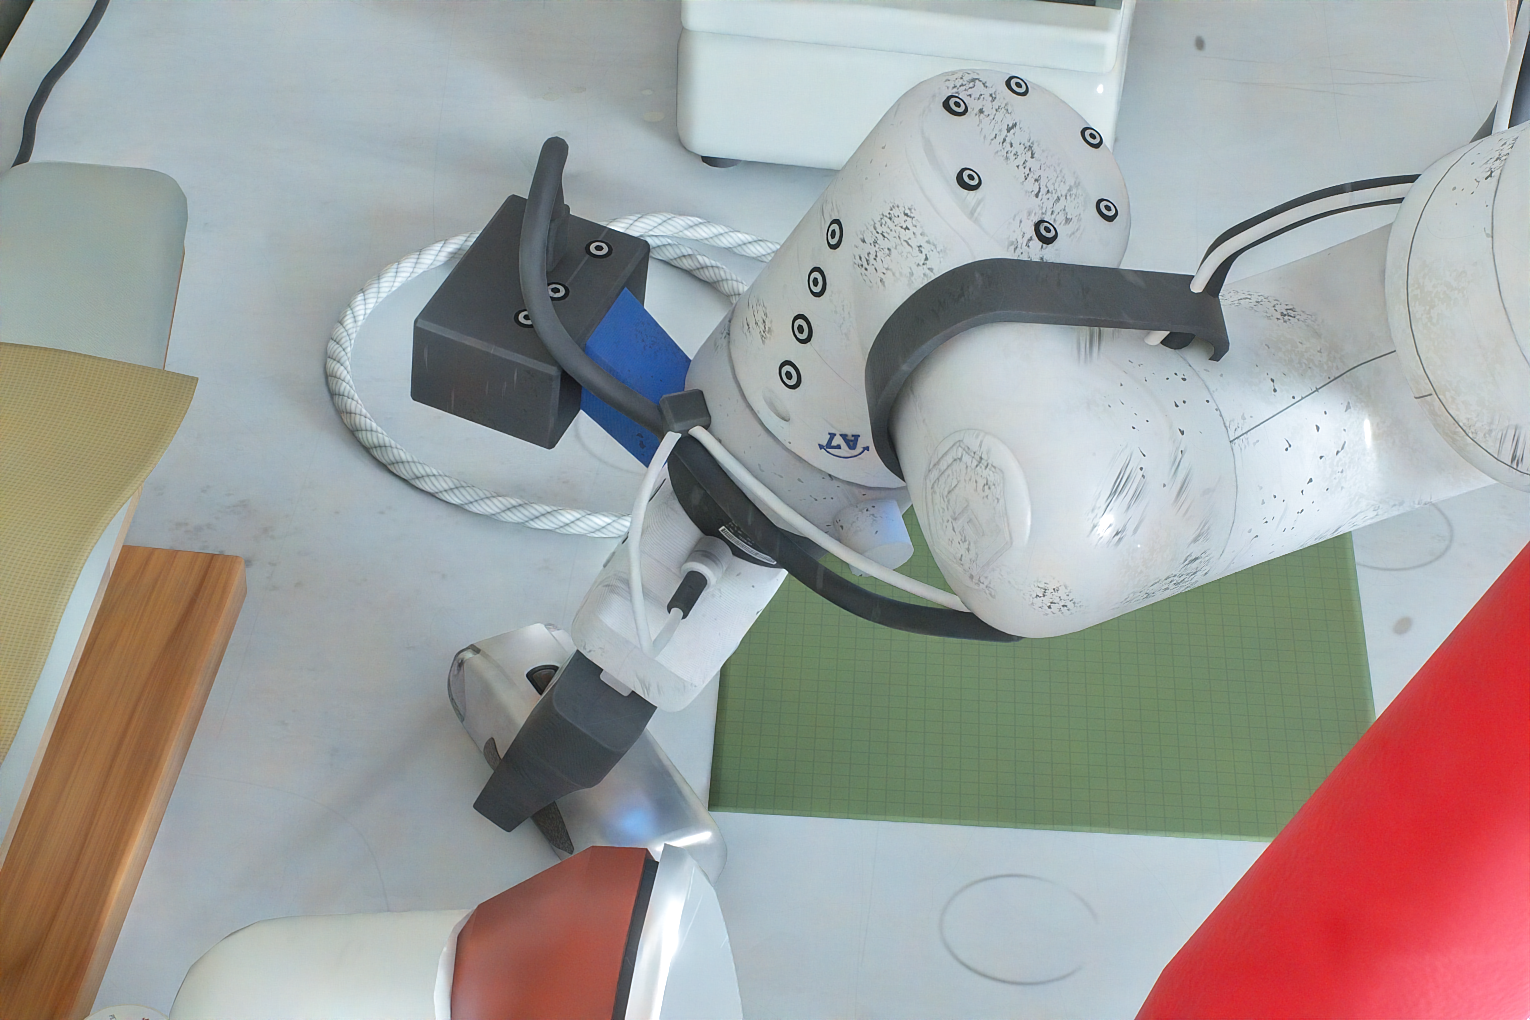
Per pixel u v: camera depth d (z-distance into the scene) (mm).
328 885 1163
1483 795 325
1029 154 975
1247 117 1558
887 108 1470
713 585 1063
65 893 1130
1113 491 928
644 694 1076
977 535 941
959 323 942
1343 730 1239
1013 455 934
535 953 826
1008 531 933
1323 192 973
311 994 858
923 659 1262
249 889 1160
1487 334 824
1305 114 1562
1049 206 968
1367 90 1579
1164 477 937
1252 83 1581
